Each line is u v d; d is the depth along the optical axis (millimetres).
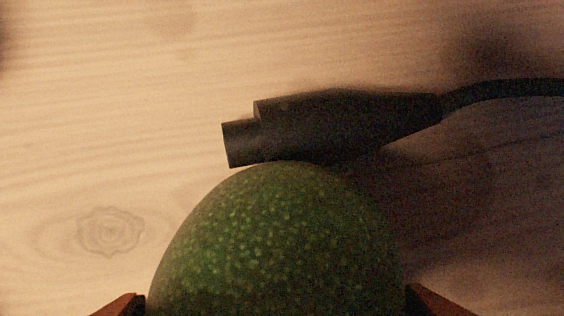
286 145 119
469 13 149
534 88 142
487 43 150
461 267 150
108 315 97
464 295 150
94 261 132
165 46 134
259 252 86
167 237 135
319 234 88
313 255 85
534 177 153
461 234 150
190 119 136
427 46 147
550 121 154
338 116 121
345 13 142
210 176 137
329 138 121
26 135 129
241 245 87
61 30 130
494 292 152
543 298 154
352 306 85
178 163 135
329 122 121
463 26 148
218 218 93
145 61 133
